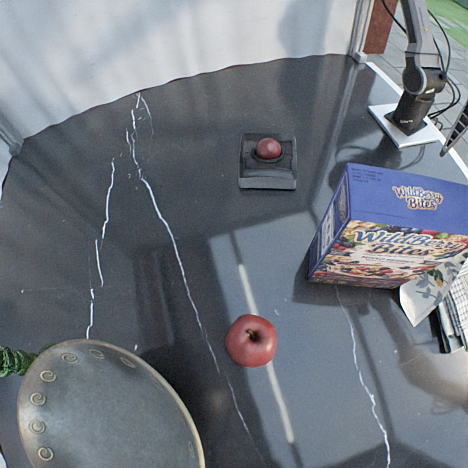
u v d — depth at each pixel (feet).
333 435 0.881
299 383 1.008
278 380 1.023
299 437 0.895
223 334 1.135
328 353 1.054
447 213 0.604
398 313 1.093
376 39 6.326
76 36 1.394
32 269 1.356
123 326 1.178
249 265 1.273
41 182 1.683
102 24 1.414
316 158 1.537
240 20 1.704
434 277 1.052
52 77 1.617
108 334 1.162
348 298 1.156
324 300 1.164
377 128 1.632
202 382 1.043
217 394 1.014
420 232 0.610
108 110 1.977
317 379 1.008
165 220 1.425
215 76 2.037
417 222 0.602
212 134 1.696
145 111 1.897
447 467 0.658
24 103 1.697
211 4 1.522
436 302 1.039
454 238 0.597
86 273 1.319
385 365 0.994
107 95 1.965
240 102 1.834
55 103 1.837
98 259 1.352
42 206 1.573
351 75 1.949
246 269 1.265
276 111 1.758
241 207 1.422
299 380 1.014
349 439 0.861
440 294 1.022
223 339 1.125
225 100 1.860
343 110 1.730
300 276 1.227
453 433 0.754
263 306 1.179
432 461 0.707
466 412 0.789
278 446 0.885
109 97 1.990
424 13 0.967
